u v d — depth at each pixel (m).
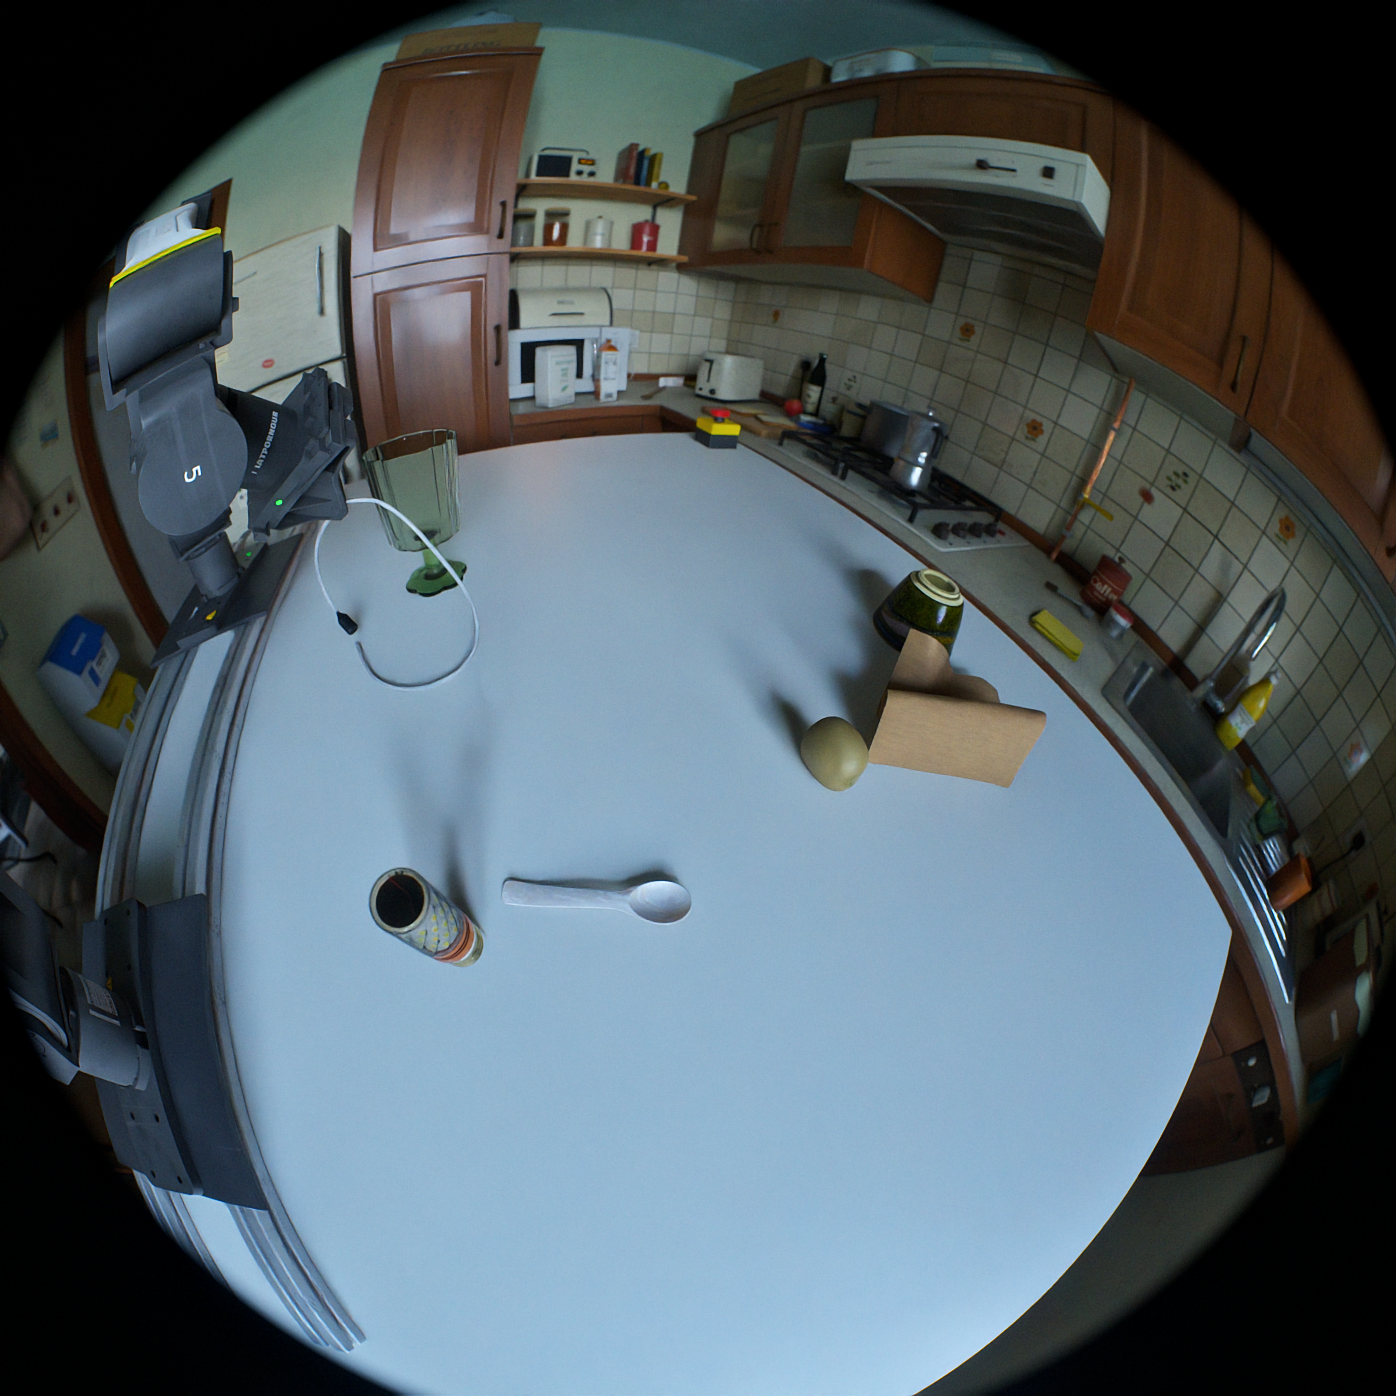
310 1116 0.107
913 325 0.936
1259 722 0.444
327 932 0.185
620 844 0.260
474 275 0.713
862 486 0.881
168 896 0.148
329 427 0.166
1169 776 0.415
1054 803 0.319
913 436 0.741
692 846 0.266
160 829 0.174
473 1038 0.171
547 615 0.394
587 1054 0.177
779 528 0.583
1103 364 0.536
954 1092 0.168
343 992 0.165
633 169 0.779
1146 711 0.667
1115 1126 0.120
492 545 0.472
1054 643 0.578
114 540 0.631
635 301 1.358
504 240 0.667
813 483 0.848
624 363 1.283
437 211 0.504
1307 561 0.238
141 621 0.920
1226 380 0.196
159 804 0.186
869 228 0.623
